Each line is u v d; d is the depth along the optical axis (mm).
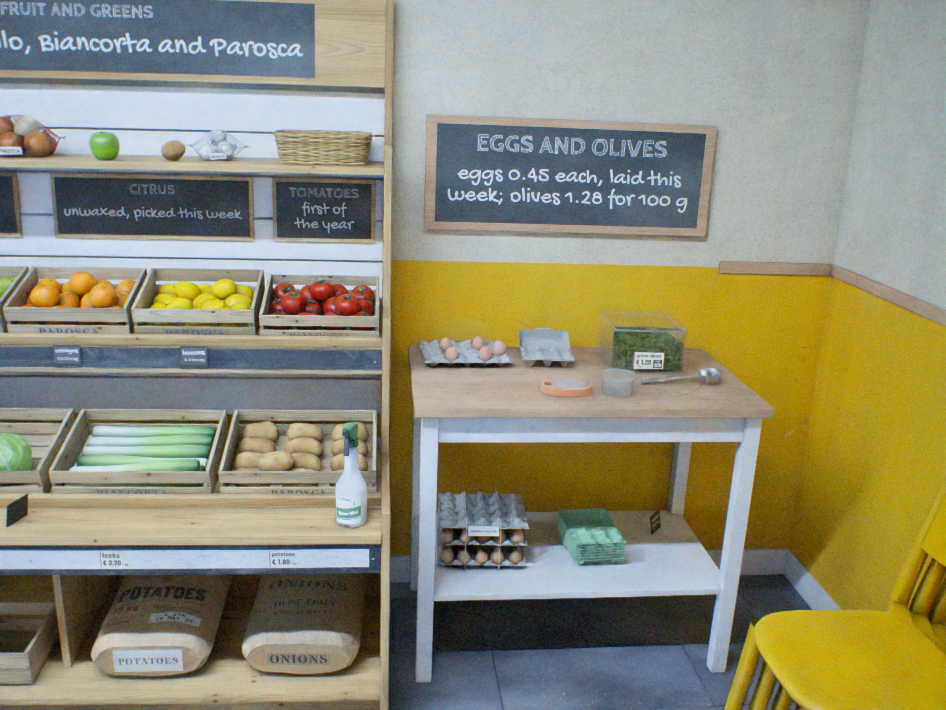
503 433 2377
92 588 2585
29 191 2582
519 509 2728
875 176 2659
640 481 3073
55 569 2153
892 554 2549
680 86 2699
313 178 2646
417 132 2664
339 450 2457
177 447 2425
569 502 3069
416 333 2843
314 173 2423
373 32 2508
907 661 1842
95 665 2412
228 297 2564
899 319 2531
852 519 2775
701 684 2604
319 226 2688
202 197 2629
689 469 3078
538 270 2822
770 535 3188
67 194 2588
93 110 2536
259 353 2450
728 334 2948
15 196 2575
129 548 2156
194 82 2561
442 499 2767
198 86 2565
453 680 2583
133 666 2343
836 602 2863
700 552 2798
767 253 2880
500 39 2610
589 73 2662
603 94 2684
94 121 2545
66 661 2387
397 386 2888
